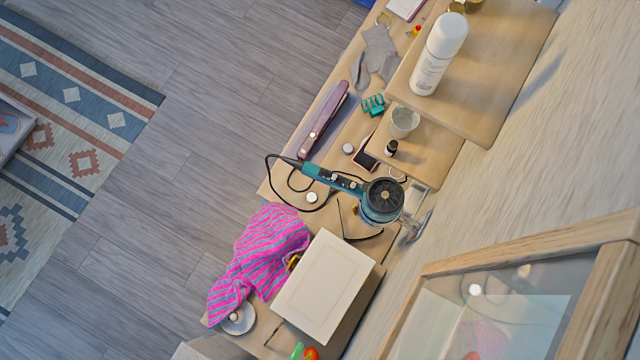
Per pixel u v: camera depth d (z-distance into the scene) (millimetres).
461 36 584
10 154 2185
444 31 585
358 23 2399
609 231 228
